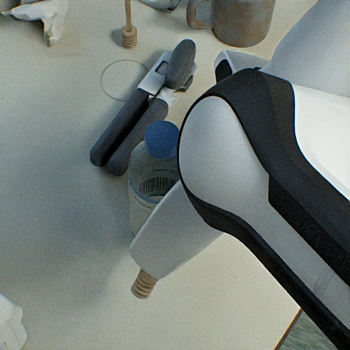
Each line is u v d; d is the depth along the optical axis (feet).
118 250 2.954
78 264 2.924
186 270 2.925
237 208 1.525
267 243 1.459
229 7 3.169
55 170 3.099
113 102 3.248
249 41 3.345
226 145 1.539
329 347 5.303
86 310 2.844
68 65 3.327
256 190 1.482
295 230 1.390
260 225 1.474
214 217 1.593
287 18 3.474
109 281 2.897
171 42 3.395
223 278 2.914
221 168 1.545
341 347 1.303
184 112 3.235
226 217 1.548
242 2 3.114
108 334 2.805
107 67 3.327
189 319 2.839
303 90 1.631
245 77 1.599
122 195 3.057
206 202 1.604
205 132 1.584
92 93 3.266
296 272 1.394
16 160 3.114
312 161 1.462
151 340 2.800
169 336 2.808
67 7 3.374
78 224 2.997
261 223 1.470
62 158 3.124
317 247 1.345
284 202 1.418
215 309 2.859
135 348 2.784
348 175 1.594
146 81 3.220
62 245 2.956
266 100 1.531
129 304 2.859
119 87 3.282
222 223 1.576
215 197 1.571
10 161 3.112
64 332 2.803
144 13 3.464
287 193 1.417
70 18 3.442
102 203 3.040
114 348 2.782
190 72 3.259
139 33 3.412
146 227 2.101
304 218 1.375
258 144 1.489
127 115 3.095
